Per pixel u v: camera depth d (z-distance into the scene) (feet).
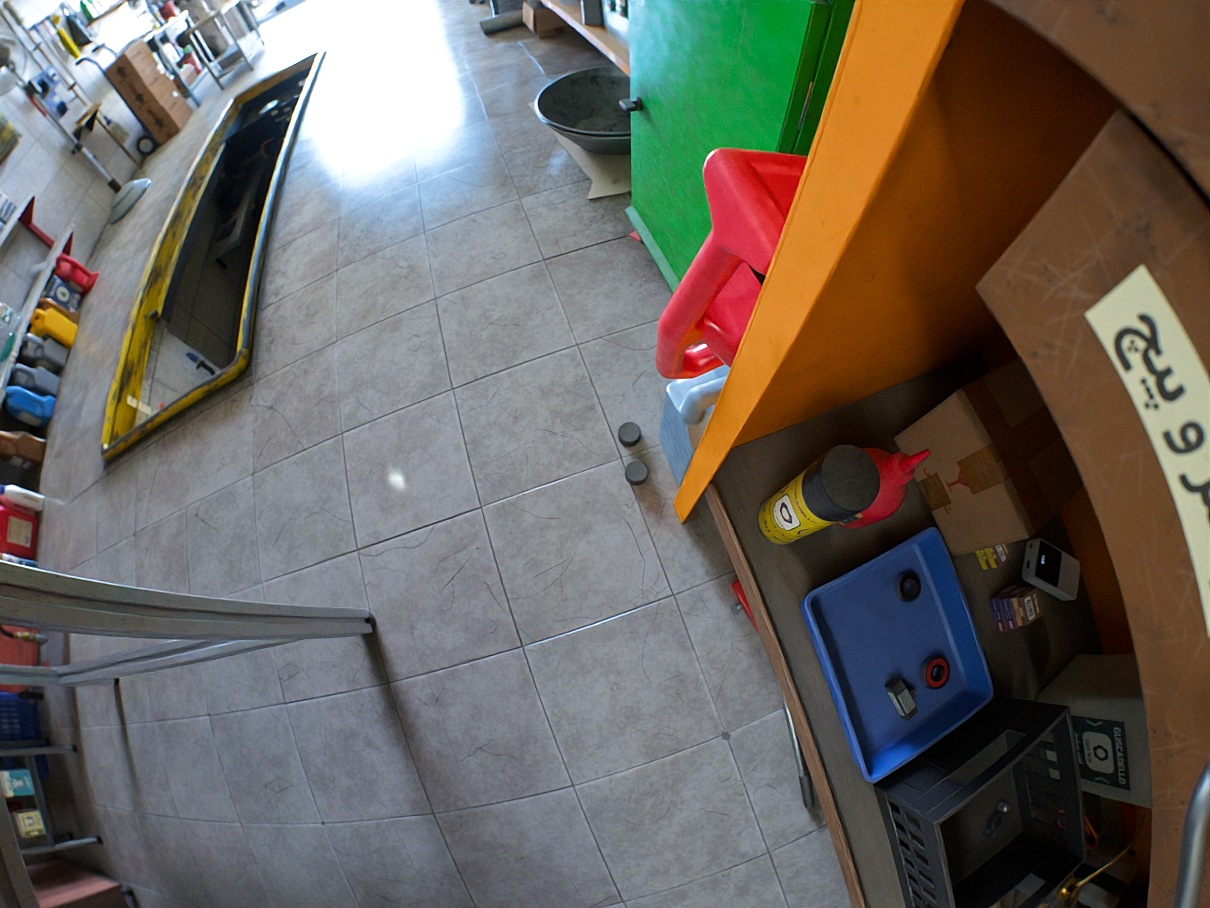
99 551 2.814
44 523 2.968
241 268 7.908
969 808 1.249
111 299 4.212
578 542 2.711
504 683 2.442
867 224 0.718
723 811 2.106
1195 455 0.172
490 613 2.589
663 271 2.958
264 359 3.368
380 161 4.264
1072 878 0.743
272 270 3.779
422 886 1.952
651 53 1.760
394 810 2.152
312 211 4.061
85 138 4.163
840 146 0.471
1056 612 1.529
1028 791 1.141
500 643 2.526
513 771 2.254
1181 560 0.192
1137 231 0.178
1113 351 0.245
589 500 2.795
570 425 2.971
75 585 0.713
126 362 3.643
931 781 1.161
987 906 0.854
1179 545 0.195
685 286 1.171
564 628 2.542
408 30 6.249
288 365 3.320
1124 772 0.766
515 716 2.372
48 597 0.612
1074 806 0.839
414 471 2.919
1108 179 0.184
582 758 2.272
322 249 3.790
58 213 3.892
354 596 2.646
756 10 0.985
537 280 3.404
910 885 1.075
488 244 3.585
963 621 1.483
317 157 4.524
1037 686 1.419
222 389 3.293
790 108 1.148
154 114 5.623
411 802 2.177
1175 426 0.191
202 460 3.068
